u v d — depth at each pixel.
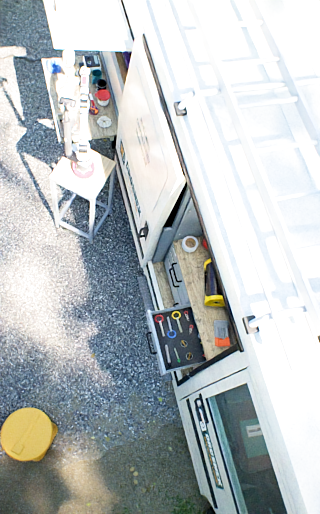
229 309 2.294
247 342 2.195
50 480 3.587
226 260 2.308
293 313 2.096
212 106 2.630
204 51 2.777
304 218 2.417
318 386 2.100
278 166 2.522
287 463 2.007
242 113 2.631
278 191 2.462
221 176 2.464
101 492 3.603
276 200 2.256
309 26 2.959
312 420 2.042
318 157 2.573
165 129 2.695
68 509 3.530
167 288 3.724
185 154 2.568
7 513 3.467
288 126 2.630
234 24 2.667
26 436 3.313
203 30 2.587
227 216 2.379
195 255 3.369
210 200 2.419
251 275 2.271
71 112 3.802
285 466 2.017
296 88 2.512
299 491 1.956
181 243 3.390
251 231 2.359
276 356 2.133
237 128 2.417
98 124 3.833
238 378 2.337
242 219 2.202
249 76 2.739
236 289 2.255
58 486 3.579
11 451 3.271
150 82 2.812
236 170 2.487
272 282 2.267
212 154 2.511
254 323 2.131
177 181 2.603
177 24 2.838
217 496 2.967
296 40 2.895
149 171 3.036
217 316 3.215
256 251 2.321
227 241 2.334
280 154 2.553
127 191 3.800
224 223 2.365
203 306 3.229
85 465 3.658
